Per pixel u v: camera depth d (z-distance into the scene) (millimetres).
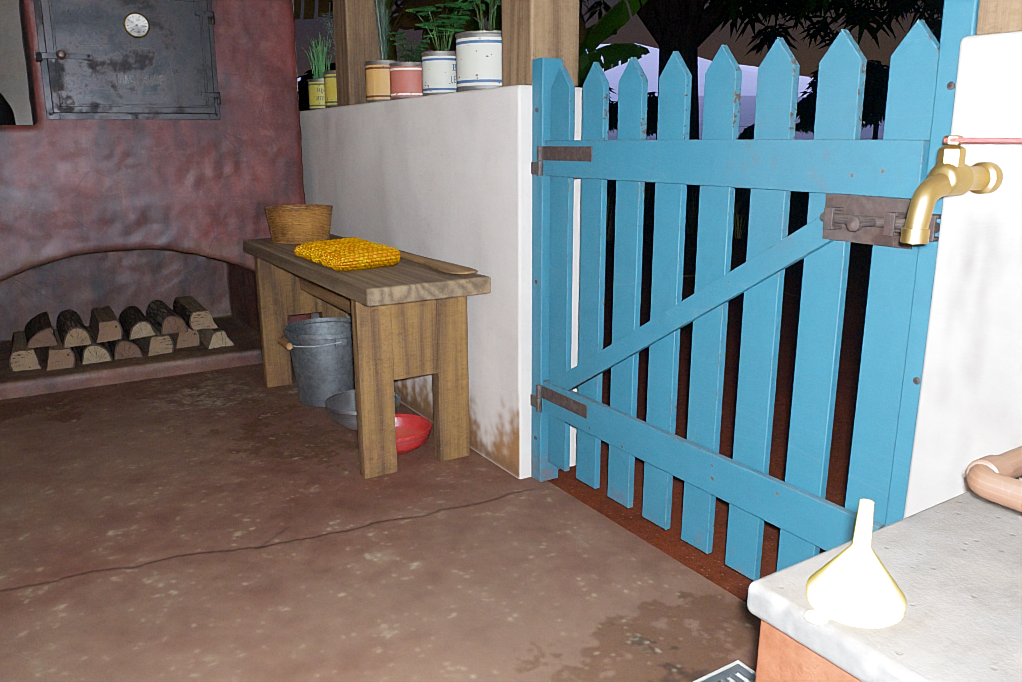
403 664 1153
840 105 1033
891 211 974
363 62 2448
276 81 2590
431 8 1958
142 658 1161
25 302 2868
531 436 1785
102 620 1254
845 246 1058
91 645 1190
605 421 1541
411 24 6464
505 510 1644
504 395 1804
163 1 2347
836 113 1040
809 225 1085
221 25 2468
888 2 12304
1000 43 813
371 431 1780
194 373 2630
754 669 1138
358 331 1714
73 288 2945
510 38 1649
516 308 1710
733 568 1313
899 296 998
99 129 2345
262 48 2547
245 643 1200
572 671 1137
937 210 927
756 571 1275
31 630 1224
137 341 2847
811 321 1118
